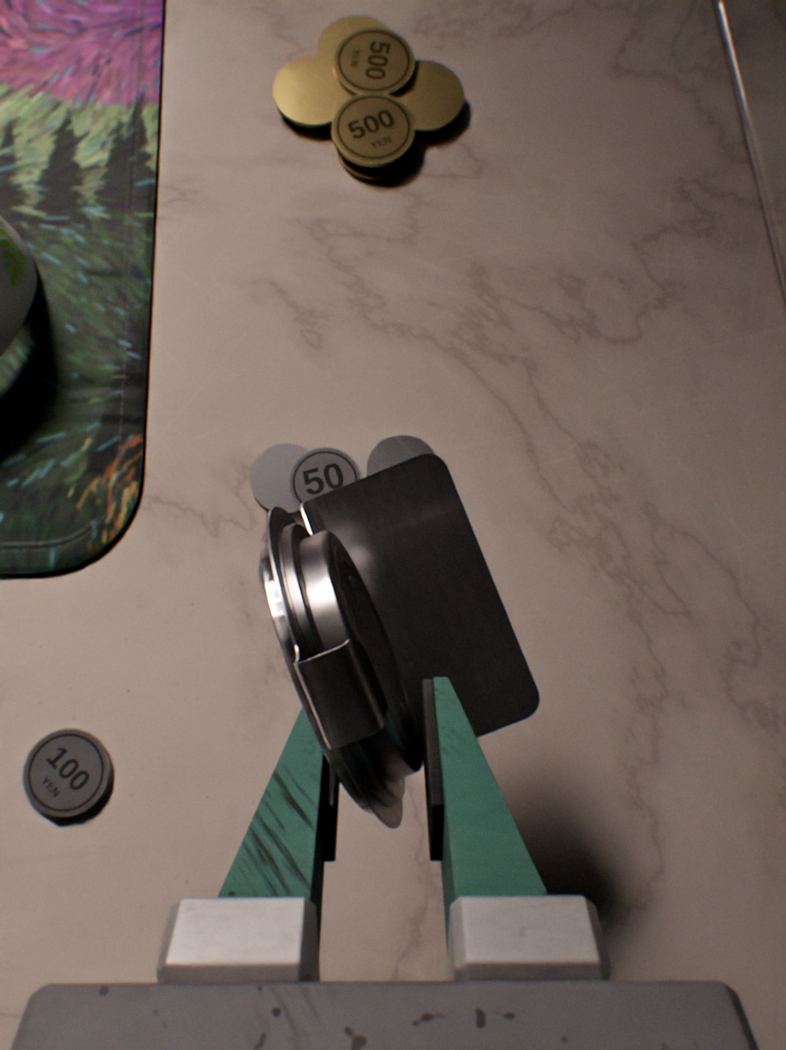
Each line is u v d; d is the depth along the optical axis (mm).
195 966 107
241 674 241
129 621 244
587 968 107
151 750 236
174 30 294
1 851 229
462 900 115
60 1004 95
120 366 262
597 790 234
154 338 266
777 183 282
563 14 297
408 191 280
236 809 232
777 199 280
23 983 221
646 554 251
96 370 261
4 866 228
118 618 244
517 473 256
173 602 246
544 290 271
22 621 244
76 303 267
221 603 246
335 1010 94
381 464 253
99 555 249
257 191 279
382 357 265
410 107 283
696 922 227
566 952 108
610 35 296
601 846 231
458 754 146
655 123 287
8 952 223
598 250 275
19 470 253
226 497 253
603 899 228
